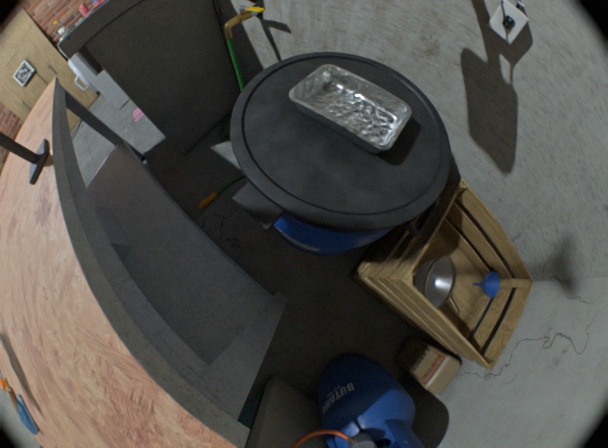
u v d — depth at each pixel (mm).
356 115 293
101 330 94
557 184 195
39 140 147
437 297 571
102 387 82
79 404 71
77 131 1089
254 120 294
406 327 780
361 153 280
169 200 658
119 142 729
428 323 462
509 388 242
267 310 471
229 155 949
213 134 979
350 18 301
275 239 866
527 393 172
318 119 281
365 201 266
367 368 560
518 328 361
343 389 480
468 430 246
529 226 332
